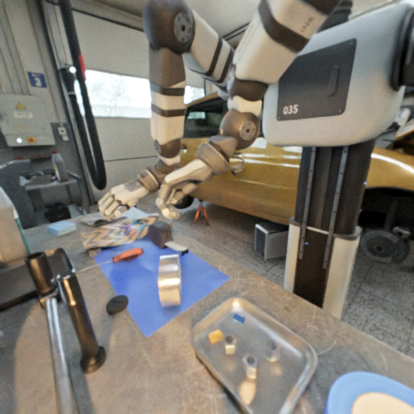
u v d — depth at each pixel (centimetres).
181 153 262.8
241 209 213.9
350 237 61.4
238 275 45.0
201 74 45.9
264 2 24.7
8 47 287.7
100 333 33.1
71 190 374.3
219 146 33.5
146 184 51.5
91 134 179.7
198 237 245.6
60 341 30.1
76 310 24.8
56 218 177.0
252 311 34.3
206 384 25.6
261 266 186.1
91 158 213.4
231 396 24.4
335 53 38.4
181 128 47.5
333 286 69.0
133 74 395.8
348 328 32.0
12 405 24.6
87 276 47.2
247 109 32.6
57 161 148.9
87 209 162.3
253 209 200.3
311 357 26.7
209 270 46.9
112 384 26.2
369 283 160.4
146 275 46.3
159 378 26.5
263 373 26.1
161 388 25.5
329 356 28.2
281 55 26.8
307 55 41.7
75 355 29.9
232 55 45.5
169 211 36.6
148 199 413.9
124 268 49.3
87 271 49.1
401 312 134.4
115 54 369.1
